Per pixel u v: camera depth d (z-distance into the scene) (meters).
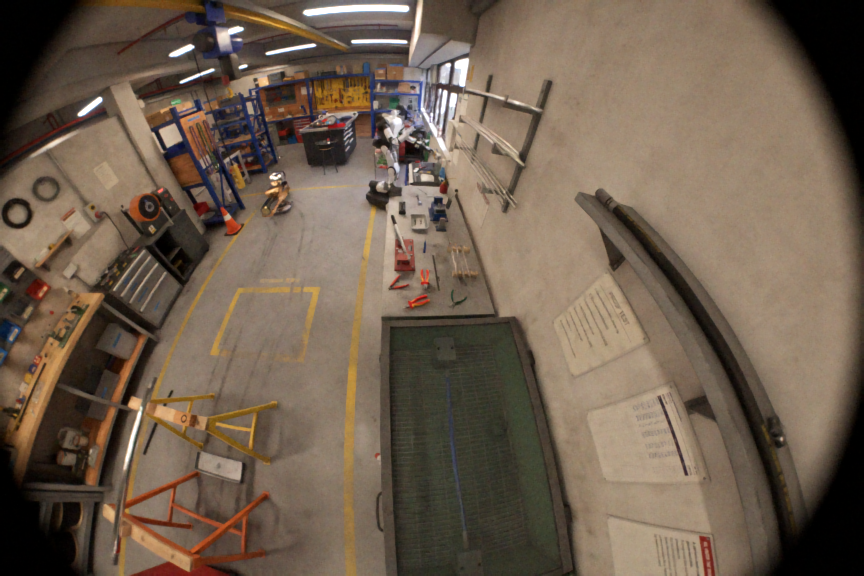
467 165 1.625
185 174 1.985
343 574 0.756
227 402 1.358
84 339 0.807
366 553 0.878
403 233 1.522
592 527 0.349
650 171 0.310
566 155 0.575
